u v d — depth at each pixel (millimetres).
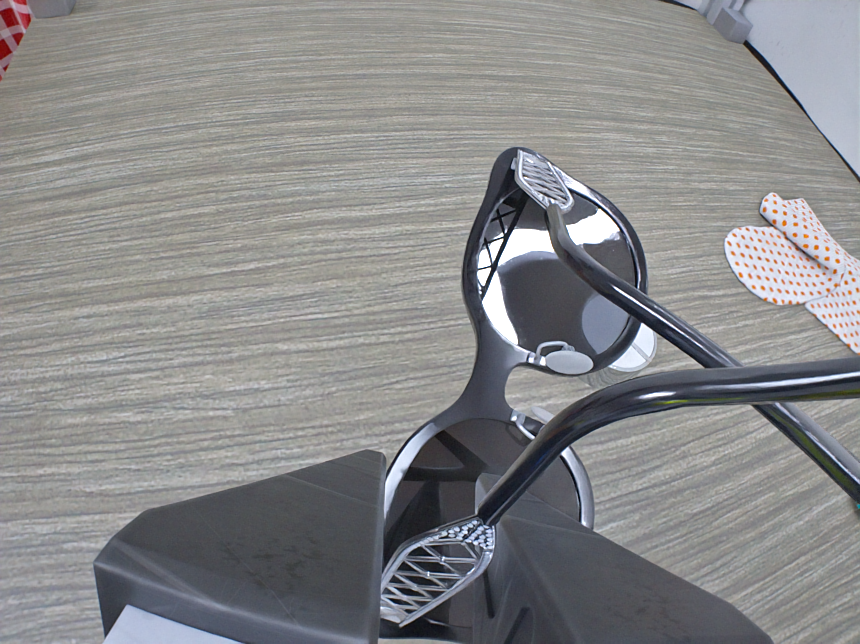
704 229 389
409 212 339
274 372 269
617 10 586
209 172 329
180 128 347
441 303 308
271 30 428
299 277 300
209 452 241
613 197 384
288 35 426
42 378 238
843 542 268
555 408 286
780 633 233
